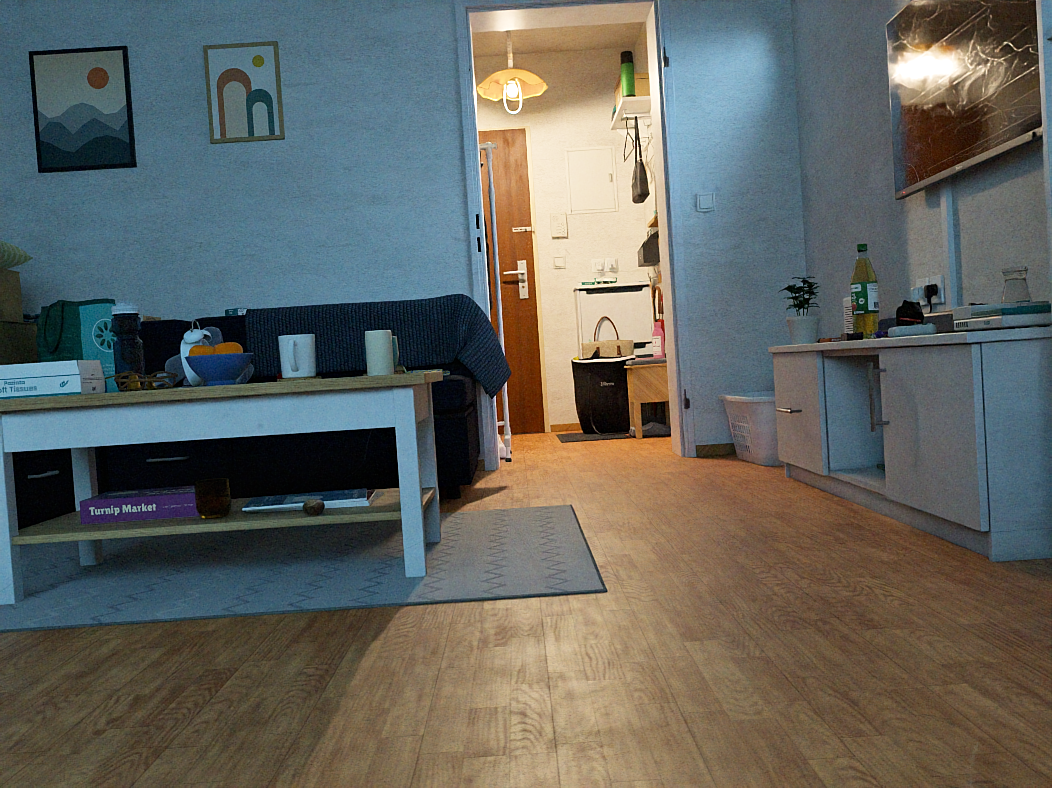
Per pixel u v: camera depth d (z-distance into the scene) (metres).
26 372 2.255
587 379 6.267
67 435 2.249
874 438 3.100
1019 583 1.870
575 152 6.778
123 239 4.514
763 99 4.533
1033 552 2.060
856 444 3.100
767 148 4.540
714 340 4.562
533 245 6.791
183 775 1.207
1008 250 2.706
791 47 4.528
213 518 2.351
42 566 2.726
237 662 1.681
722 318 4.560
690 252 4.549
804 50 4.371
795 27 4.479
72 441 2.250
